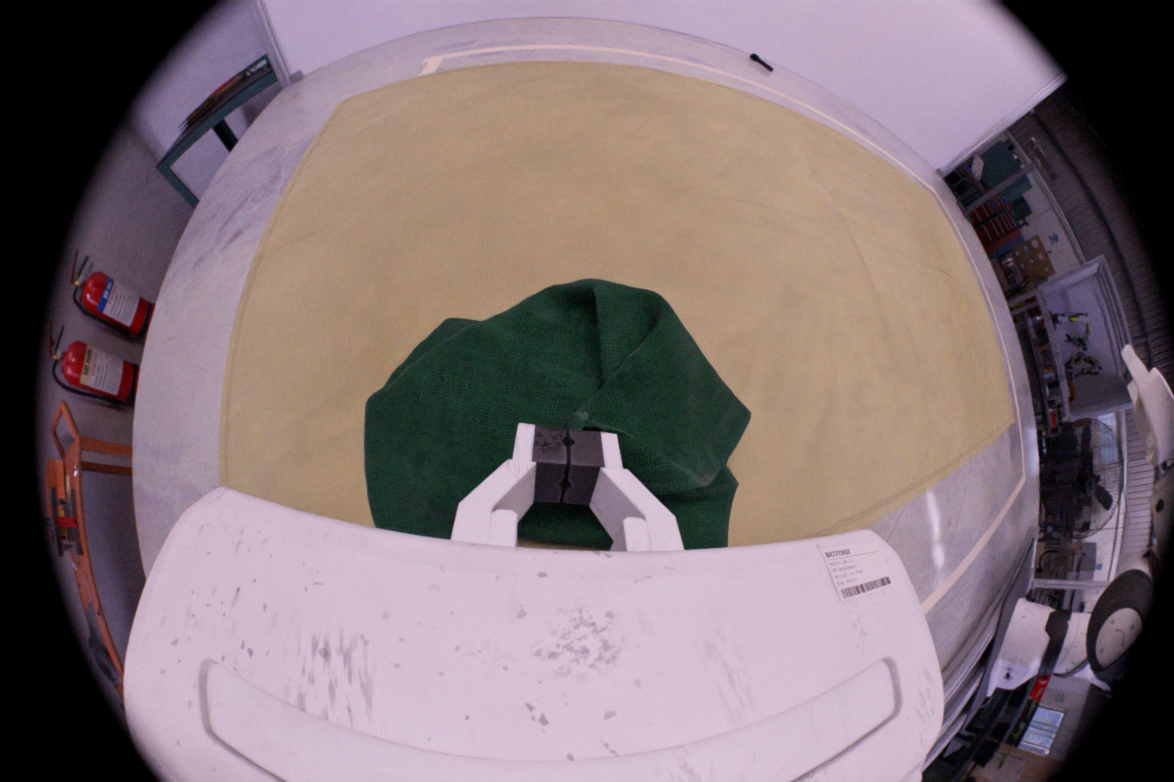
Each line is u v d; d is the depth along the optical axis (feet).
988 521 0.741
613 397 0.389
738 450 0.544
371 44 0.592
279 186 0.456
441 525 0.437
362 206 0.492
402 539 0.167
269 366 0.414
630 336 0.426
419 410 0.400
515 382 0.412
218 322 0.388
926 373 0.711
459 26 0.700
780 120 0.817
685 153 0.656
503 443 0.402
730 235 0.624
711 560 0.205
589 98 0.650
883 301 0.705
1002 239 6.512
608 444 0.317
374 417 0.397
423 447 0.405
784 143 0.773
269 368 0.414
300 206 0.463
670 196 0.615
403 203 0.510
